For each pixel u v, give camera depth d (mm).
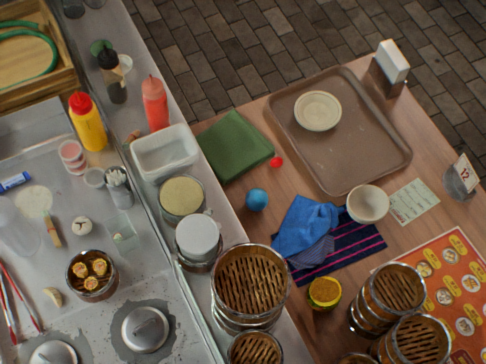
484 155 2398
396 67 1469
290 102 1575
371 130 1531
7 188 1385
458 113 2480
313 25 2701
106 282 1268
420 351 1154
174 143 1394
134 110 1483
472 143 2419
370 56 1635
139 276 1300
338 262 1382
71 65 1390
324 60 2616
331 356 1296
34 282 1300
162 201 1279
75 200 1382
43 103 1418
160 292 1283
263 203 1399
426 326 1115
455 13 2709
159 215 1360
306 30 2689
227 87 2570
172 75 2607
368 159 1496
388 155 1499
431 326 1115
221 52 2650
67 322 1261
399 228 1419
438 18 2699
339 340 1311
